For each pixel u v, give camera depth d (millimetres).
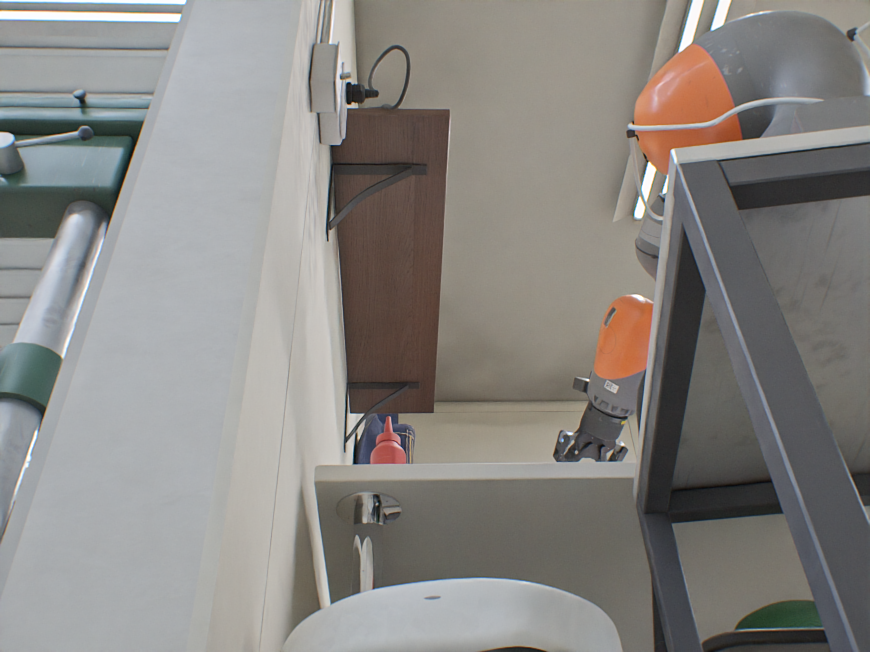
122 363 679
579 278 3376
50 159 1472
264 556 767
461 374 3807
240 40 1019
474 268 3314
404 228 1695
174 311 719
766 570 1309
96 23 3607
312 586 1212
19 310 4978
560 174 2985
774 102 805
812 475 391
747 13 2471
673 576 797
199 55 993
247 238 784
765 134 815
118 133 1533
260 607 744
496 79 2693
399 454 1288
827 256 620
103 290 732
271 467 812
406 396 2108
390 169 1581
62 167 1459
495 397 3944
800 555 390
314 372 1248
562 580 1310
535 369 3799
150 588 553
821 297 653
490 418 3901
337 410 1746
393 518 1140
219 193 826
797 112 711
